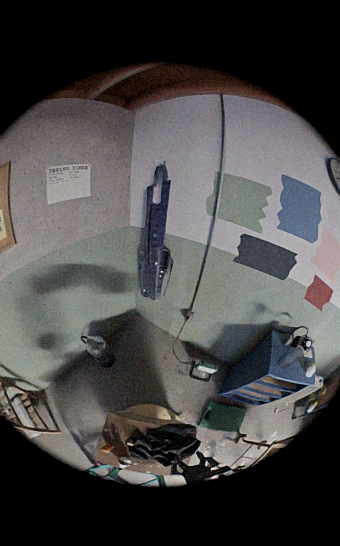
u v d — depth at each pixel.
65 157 0.388
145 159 0.690
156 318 1.442
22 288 0.464
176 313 1.201
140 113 0.463
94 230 0.792
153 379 0.984
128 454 0.143
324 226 0.259
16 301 0.434
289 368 0.367
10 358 0.342
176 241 0.873
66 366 0.864
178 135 0.492
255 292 0.683
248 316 0.772
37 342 0.586
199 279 0.897
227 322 0.902
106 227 0.864
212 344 1.104
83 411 0.572
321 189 0.179
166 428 0.298
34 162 0.258
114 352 1.183
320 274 0.355
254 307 0.721
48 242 0.549
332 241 0.240
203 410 0.699
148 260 0.999
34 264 0.509
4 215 0.253
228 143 0.390
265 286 0.628
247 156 0.379
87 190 0.618
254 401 0.607
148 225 0.854
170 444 0.209
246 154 0.375
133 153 0.705
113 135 0.510
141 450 0.176
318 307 0.393
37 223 0.451
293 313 0.541
